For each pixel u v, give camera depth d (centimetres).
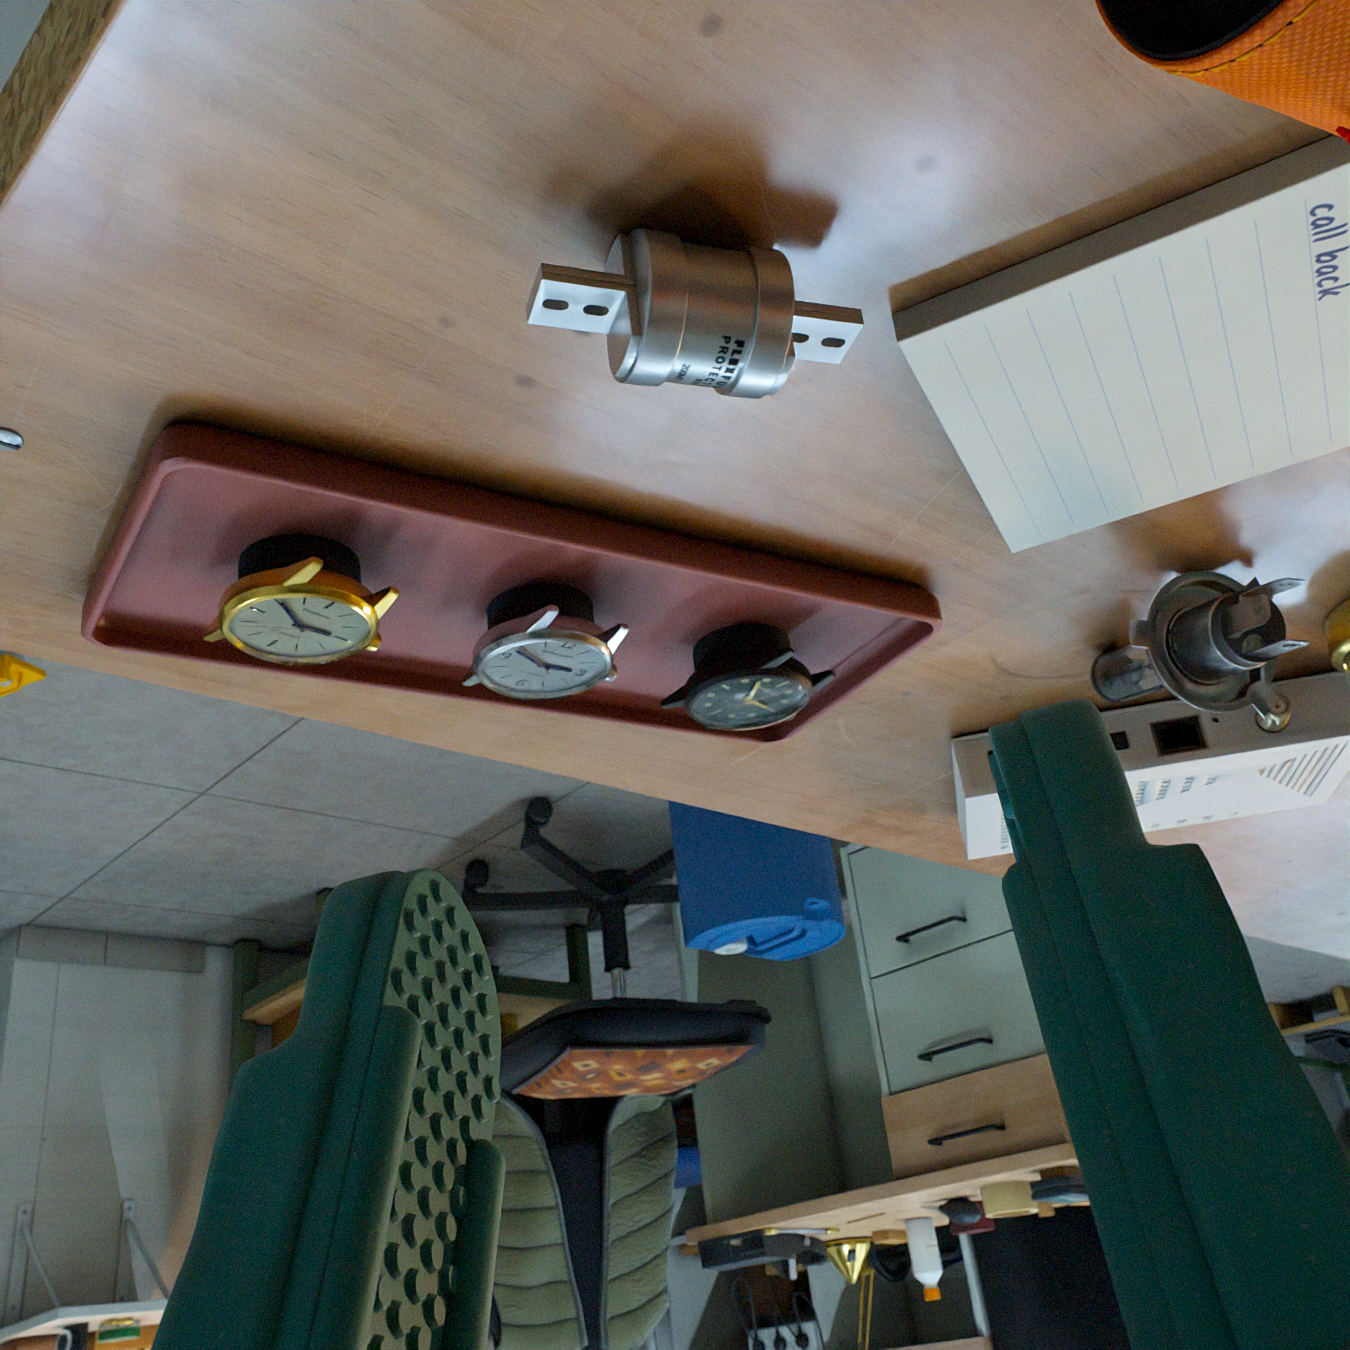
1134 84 27.2
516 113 26.2
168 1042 325.2
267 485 34.6
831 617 43.4
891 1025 290.2
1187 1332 9.7
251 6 23.9
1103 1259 357.2
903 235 29.9
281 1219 12.6
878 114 27.1
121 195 27.0
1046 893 12.8
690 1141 423.5
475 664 39.9
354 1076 13.7
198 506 35.1
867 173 28.3
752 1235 299.5
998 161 28.5
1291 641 40.1
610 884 300.1
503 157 27.0
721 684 42.3
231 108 25.5
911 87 26.6
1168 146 28.7
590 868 323.0
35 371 31.0
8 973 311.9
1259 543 43.0
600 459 35.7
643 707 47.1
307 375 31.8
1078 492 37.9
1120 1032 11.5
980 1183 267.5
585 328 28.8
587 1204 297.0
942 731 53.0
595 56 25.3
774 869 244.9
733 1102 332.6
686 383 29.2
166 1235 309.8
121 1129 311.8
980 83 26.8
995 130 27.8
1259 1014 11.2
